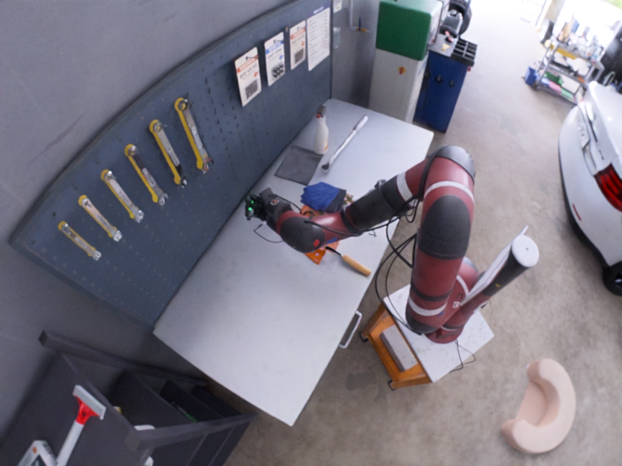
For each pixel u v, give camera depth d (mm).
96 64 483
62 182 486
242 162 1134
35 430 486
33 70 361
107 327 842
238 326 1012
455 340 1073
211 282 1097
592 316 1740
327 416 1600
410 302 730
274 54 914
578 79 2885
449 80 2264
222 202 1127
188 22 643
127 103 617
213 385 1702
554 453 1278
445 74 2238
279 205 850
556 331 1727
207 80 761
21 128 391
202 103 791
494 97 3178
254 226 1212
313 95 1416
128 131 604
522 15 5714
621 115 1456
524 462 1291
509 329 1785
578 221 1728
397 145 1423
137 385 910
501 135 2788
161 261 924
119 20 470
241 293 1073
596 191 1521
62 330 655
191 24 656
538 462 1271
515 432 1294
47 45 361
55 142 479
